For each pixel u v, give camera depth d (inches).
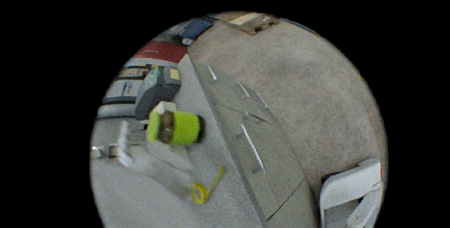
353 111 27.83
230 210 14.20
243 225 13.32
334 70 28.13
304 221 22.78
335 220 27.49
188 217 2.31
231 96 24.35
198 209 17.68
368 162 20.39
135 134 30.15
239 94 28.70
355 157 29.65
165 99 19.97
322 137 36.96
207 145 15.54
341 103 30.47
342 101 30.01
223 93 22.35
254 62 48.14
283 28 33.81
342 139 32.46
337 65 26.09
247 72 50.86
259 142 22.80
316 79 34.38
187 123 13.16
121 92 93.84
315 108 37.07
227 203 14.36
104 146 10.98
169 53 57.27
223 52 58.19
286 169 26.94
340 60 23.61
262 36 42.56
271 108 46.73
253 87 50.08
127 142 4.76
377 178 15.05
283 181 22.85
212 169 15.30
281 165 25.68
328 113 34.45
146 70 195.96
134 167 2.66
